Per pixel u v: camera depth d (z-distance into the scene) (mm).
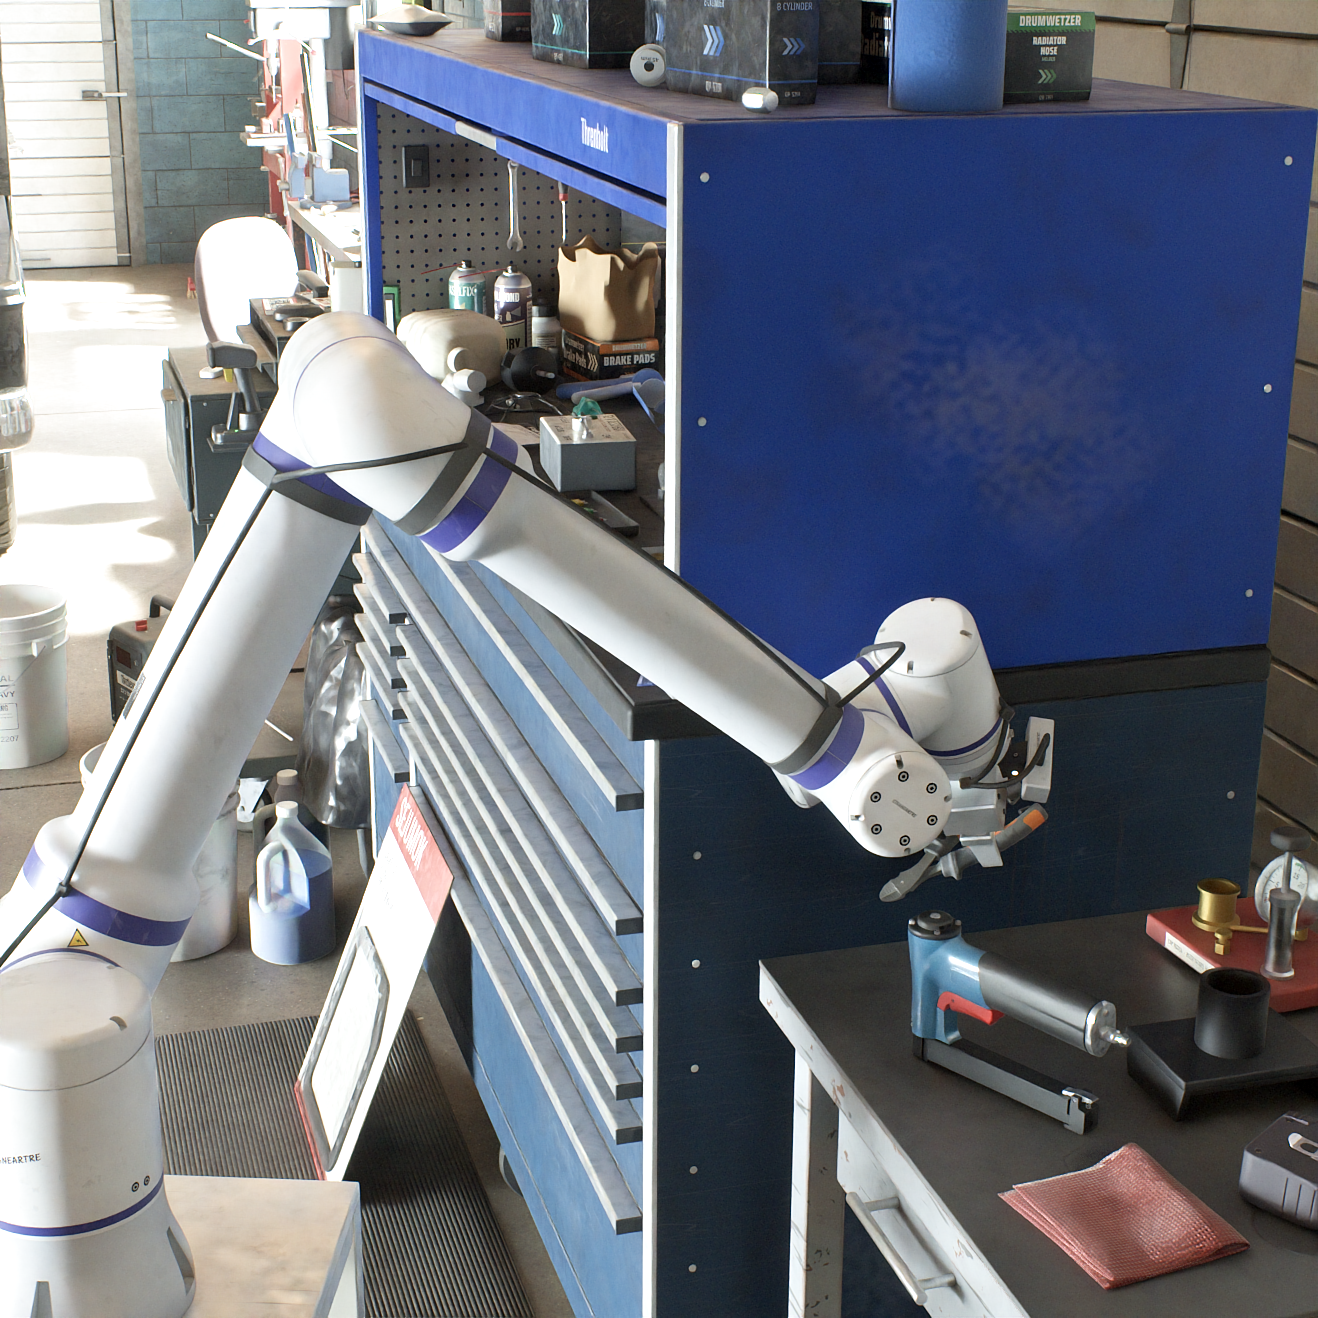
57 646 5205
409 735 3603
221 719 1951
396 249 3883
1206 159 2221
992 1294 1759
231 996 4124
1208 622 2385
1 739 5193
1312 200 2893
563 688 2630
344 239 7223
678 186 2076
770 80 2229
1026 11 2283
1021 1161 1903
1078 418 2268
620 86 2506
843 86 2519
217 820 4208
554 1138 2889
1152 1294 1719
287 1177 3517
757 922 2340
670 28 2417
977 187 2161
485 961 3092
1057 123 2165
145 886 1972
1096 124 2176
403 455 1772
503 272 3817
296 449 1904
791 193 2110
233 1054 3897
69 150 12477
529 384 3631
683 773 2263
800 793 2119
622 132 2241
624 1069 2447
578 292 3747
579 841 2553
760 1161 2431
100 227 12648
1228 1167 1895
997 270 2193
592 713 2499
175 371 4829
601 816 2499
